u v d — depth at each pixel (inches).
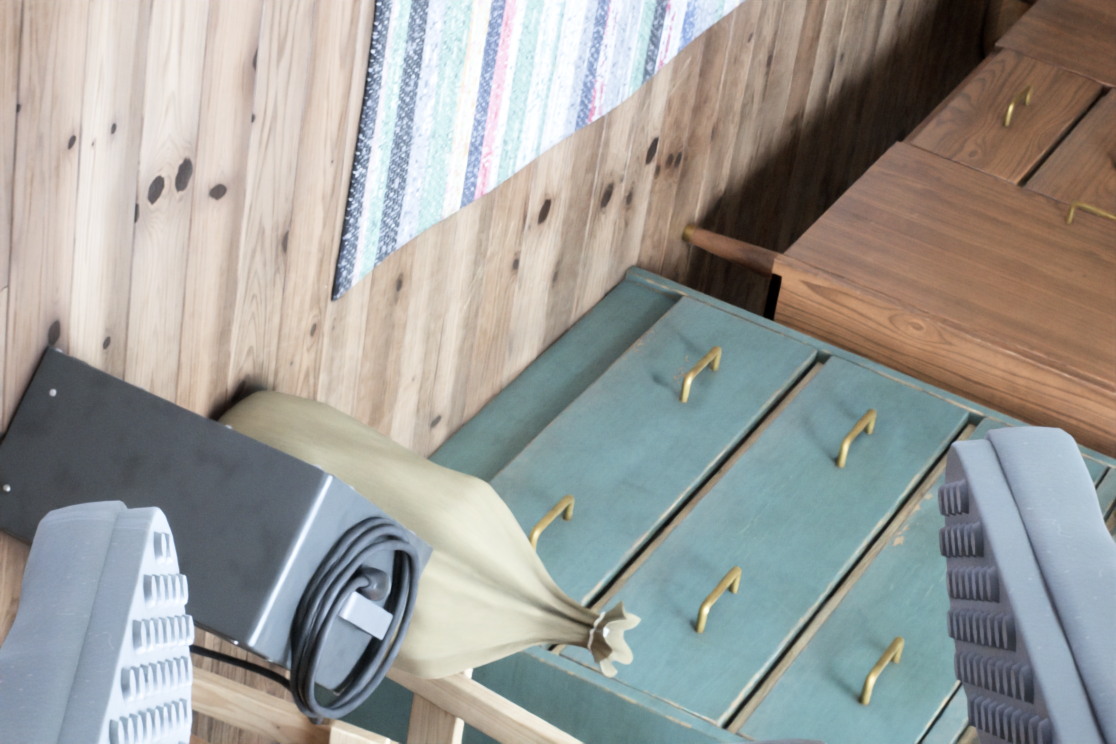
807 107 169.16
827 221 155.50
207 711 116.73
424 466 110.81
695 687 122.95
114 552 9.82
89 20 93.65
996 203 159.93
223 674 122.96
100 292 101.09
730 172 160.46
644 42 140.16
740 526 133.15
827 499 135.92
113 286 101.79
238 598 94.65
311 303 117.34
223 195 106.82
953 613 10.28
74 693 8.92
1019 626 8.85
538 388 141.19
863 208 157.27
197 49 100.91
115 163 98.69
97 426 97.62
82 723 8.74
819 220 155.47
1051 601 8.95
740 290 170.41
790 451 138.83
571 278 143.76
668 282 150.23
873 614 128.95
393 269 123.54
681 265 158.73
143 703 9.52
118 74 96.63
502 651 111.62
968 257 154.44
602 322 147.01
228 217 107.85
